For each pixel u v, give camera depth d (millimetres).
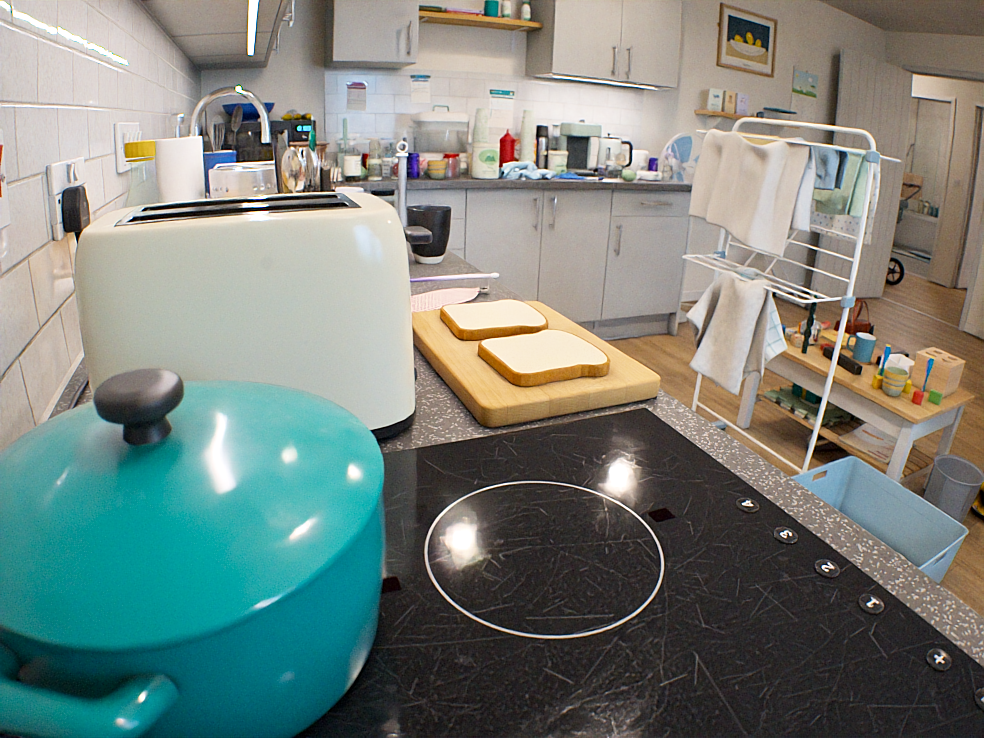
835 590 325
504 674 274
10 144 414
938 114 7149
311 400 316
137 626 166
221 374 411
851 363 1968
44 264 518
